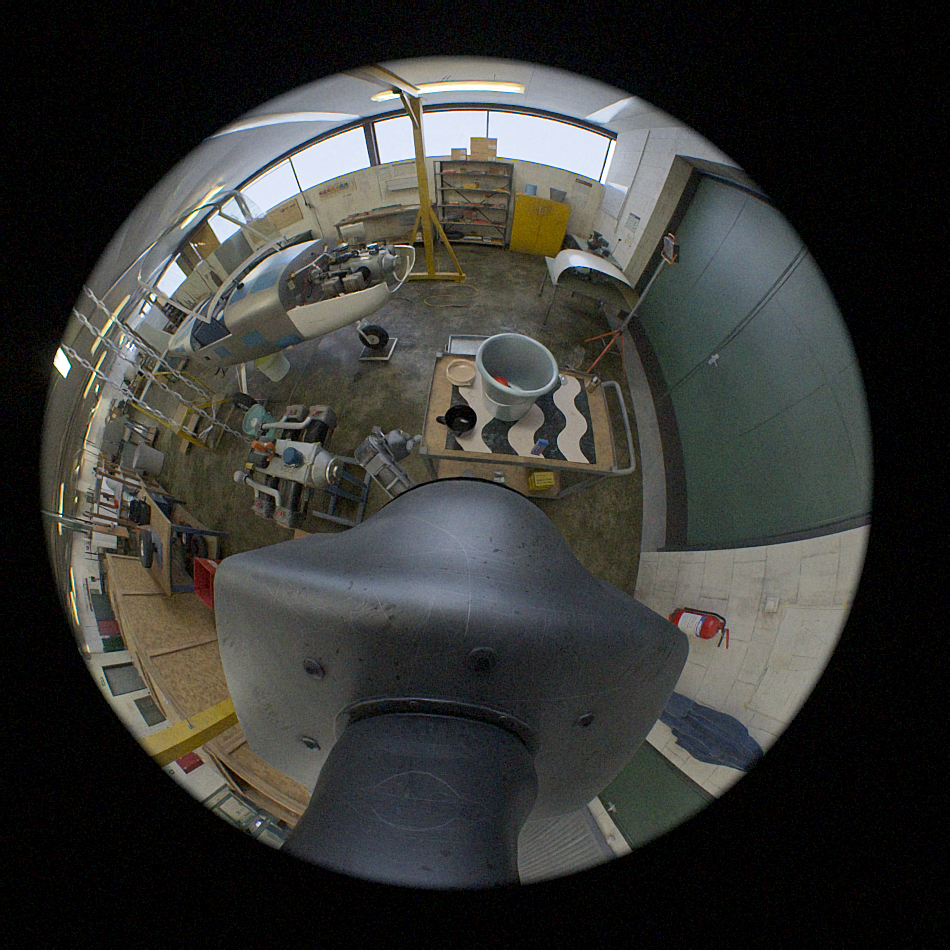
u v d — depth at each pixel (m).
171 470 1.818
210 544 1.398
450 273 2.366
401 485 0.555
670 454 1.634
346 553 0.075
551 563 0.076
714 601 0.601
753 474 0.618
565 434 0.931
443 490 0.102
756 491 0.579
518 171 1.273
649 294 1.580
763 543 0.416
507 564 0.069
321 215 2.021
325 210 1.925
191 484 1.748
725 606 0.499
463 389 0.989
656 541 1.552
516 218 2.078
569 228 2.187
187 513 1.474
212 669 0.520
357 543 0.083
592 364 2.032
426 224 1.578
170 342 1.113
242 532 1.611
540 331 2.142
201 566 1.070
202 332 1.009
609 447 0.918
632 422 1.856
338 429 1.857
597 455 0.909
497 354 0.824
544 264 2.672
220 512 1.658
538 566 0.072
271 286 0.826
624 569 1.511
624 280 1.274
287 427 0.934
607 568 1.524
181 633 0.547
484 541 0.076
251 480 0.867
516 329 2.141
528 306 2.269
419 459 1.775
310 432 0.965
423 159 0.686
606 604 0.062
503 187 1.634
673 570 1.078
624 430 1.832
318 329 1.253
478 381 1.000
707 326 0.873
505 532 0.081
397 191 1.827
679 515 1.411
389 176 1.456
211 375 2.275
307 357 2.122
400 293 2.370
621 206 0.970
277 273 0.804
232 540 1.584
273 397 1.997
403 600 0.053
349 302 1.061
